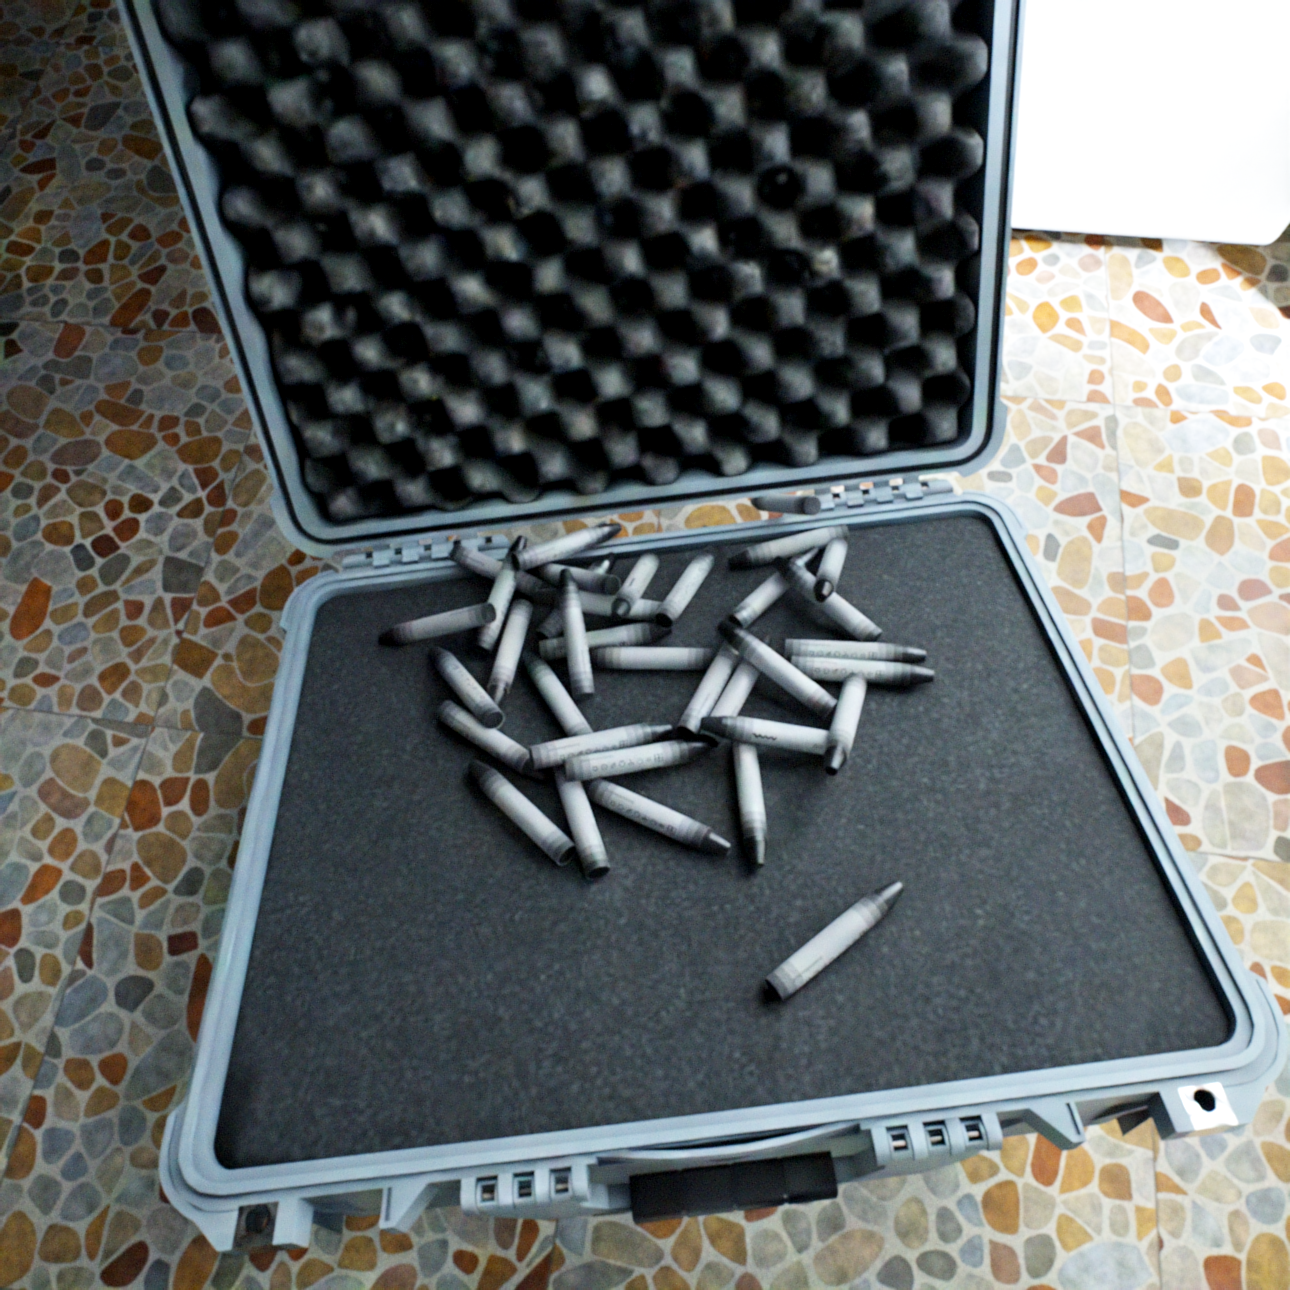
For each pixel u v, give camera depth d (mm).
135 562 829
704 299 603
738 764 516
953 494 655
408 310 581
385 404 619
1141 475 812
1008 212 571
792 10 510
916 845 488
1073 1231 610
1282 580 770
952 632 581
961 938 454
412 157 545
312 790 543
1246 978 423
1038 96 704
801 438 639
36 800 753
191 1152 412
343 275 562
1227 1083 395
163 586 819
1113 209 792
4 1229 641
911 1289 603
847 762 525
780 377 616
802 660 558
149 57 508
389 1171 398
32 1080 675
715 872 488
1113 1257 603
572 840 508
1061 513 802
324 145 538
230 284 565
